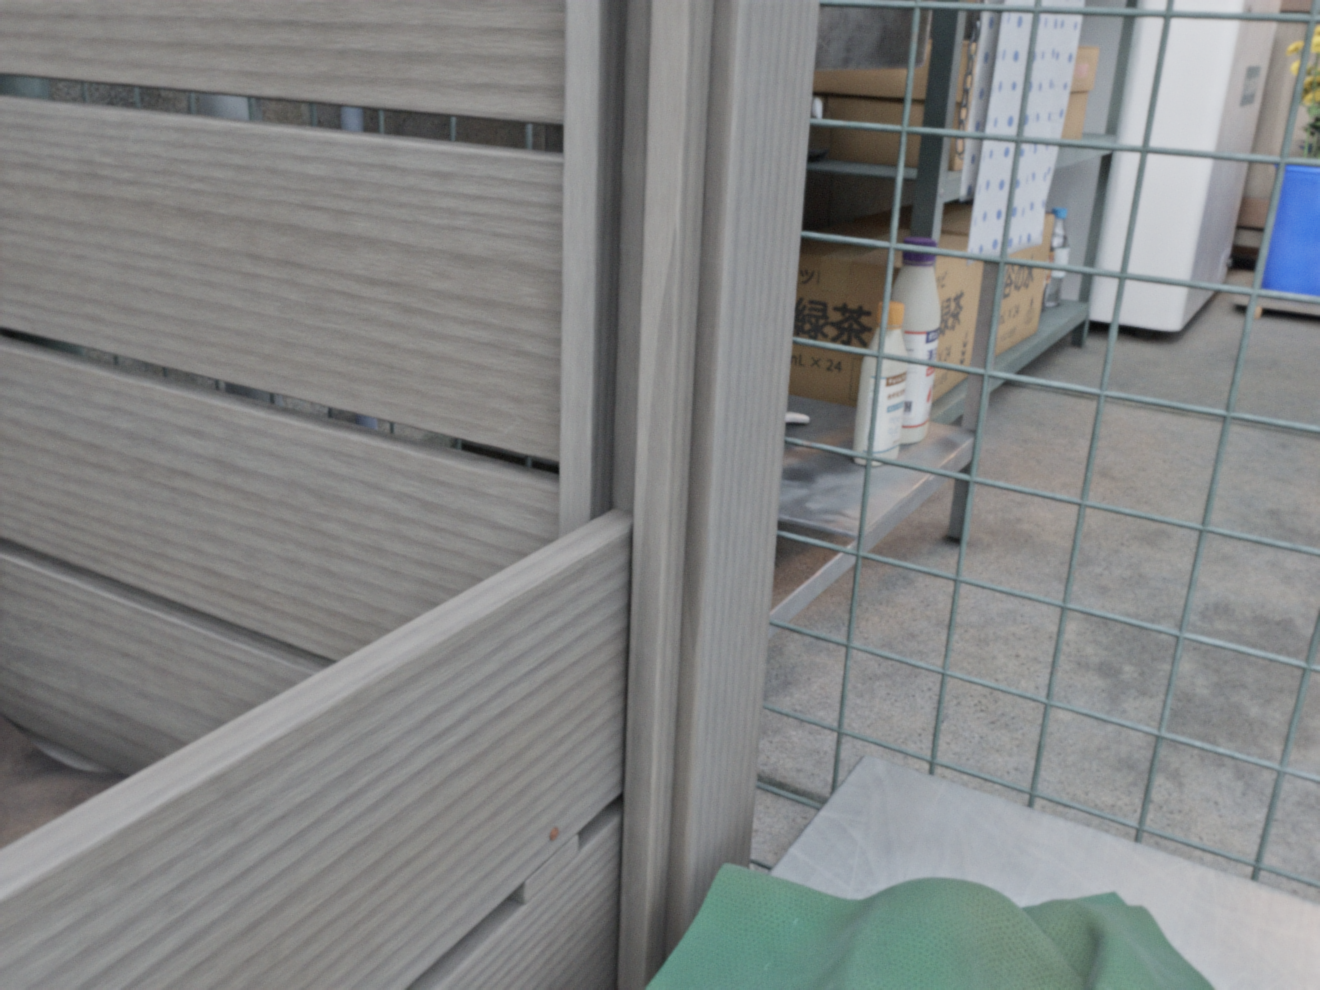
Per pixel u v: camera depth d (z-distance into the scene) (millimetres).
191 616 750
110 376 707
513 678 472
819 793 1114
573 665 510
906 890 494
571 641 504
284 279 614
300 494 654
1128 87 2688
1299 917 538
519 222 533
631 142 494
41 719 856
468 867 473
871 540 1321
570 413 523
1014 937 482
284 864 380
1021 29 1171
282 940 387
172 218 642
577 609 503
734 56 463
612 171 493
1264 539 563
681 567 538
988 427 2181
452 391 580
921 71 1754
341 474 634
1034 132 1264
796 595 1157
